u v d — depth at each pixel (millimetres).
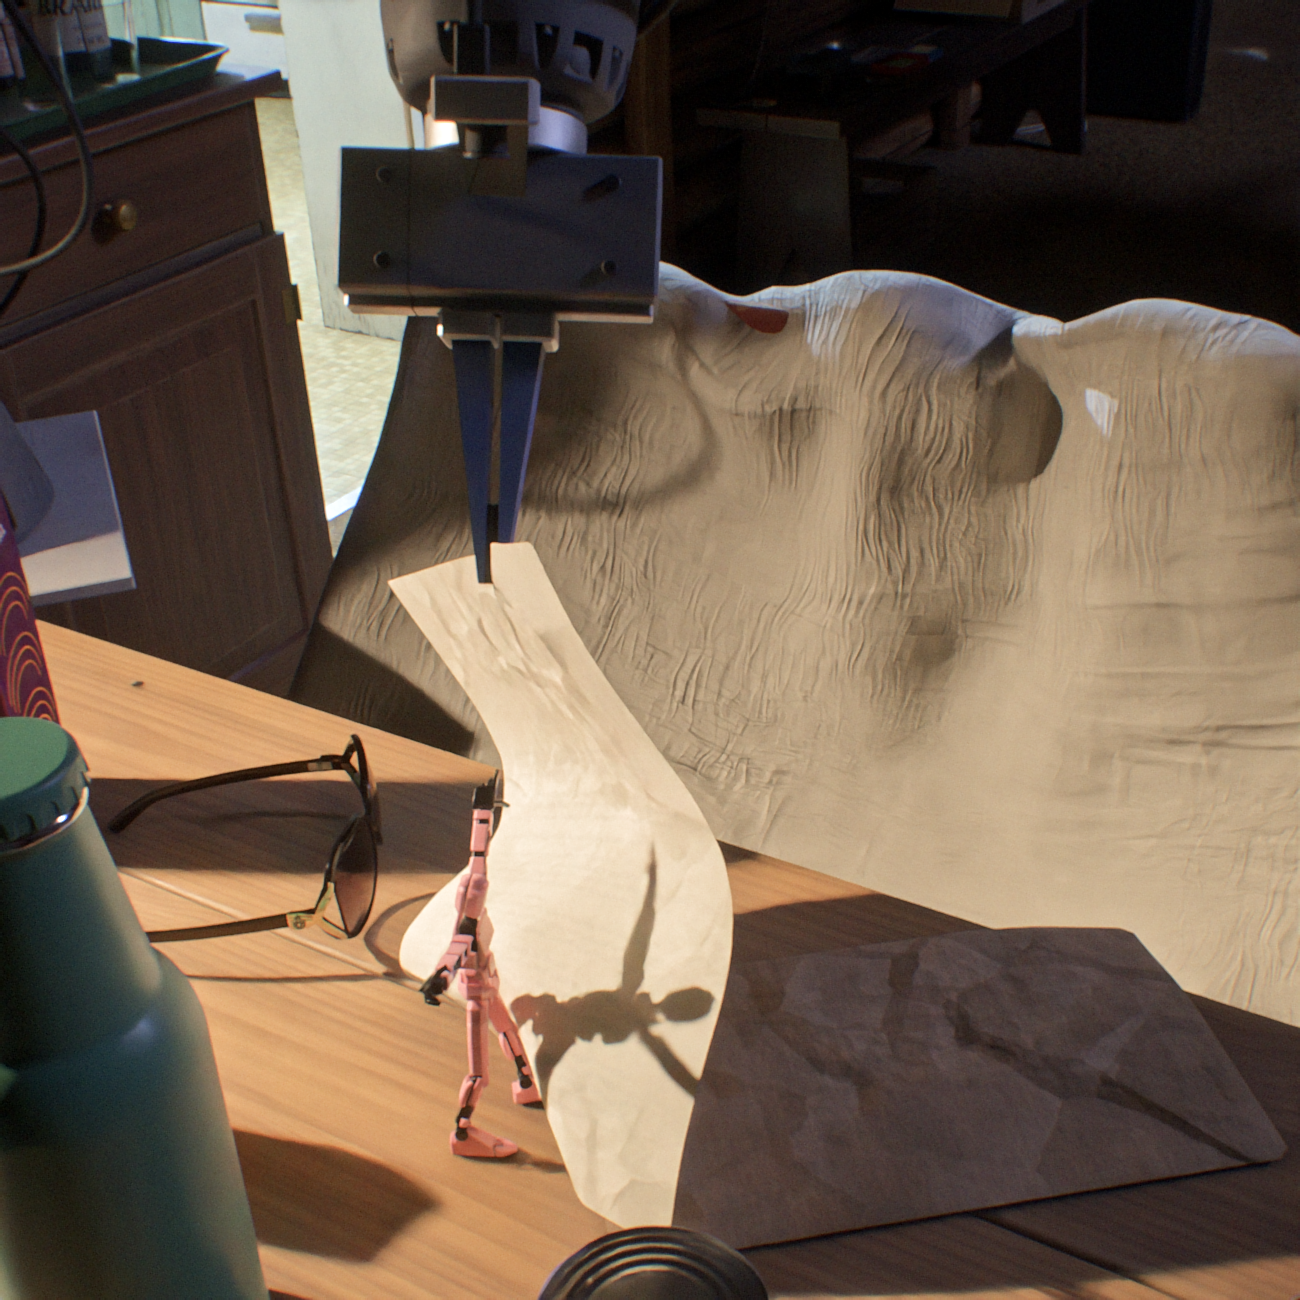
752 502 1341
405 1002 854
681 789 701
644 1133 707
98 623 2078
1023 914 1278
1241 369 1100
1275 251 4017
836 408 1254
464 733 1418
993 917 1289
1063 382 1216
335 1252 726
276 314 2201
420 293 714
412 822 979
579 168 706
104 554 1302
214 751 1048
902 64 3772
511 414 721
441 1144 774
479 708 877
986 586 1278
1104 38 4951
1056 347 1189
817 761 1365
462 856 951
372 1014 847
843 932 884
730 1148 761
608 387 1367
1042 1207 731
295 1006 854
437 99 634
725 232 4011
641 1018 721
